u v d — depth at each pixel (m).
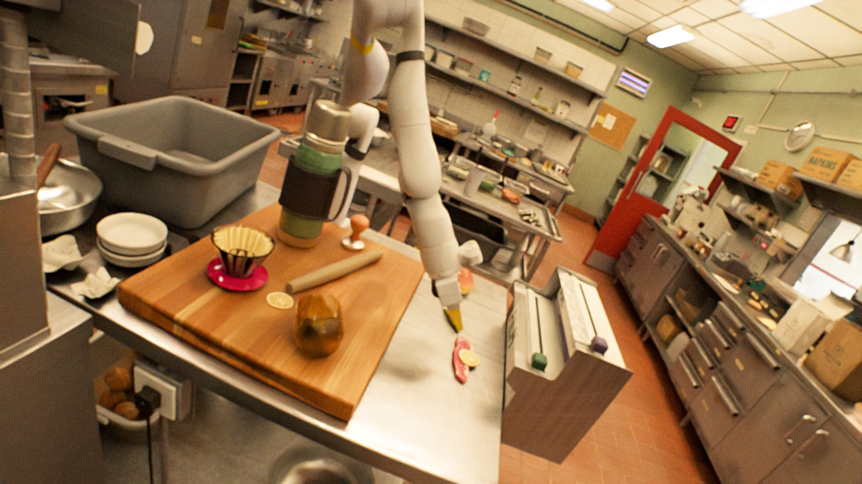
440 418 0.702
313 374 0.618
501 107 4.118
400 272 1.003
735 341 2.403
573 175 6.888
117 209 0.805
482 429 0.716
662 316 3.584
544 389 0.744
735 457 2.017
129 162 0.731
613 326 3.710
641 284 3.959
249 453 1.169
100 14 0.378
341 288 0.847
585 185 6.923
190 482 1.013
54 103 1.840
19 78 0.385
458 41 3.923
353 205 1.952
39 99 1.724
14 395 0.479
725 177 4.131
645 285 3.868
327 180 0.850
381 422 0.644
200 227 0.895
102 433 1.007
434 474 0.597
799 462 1.656
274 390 0.611
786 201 3.097
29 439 0.527
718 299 3.231
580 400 0.744
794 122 3.489
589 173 6.836
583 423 0.764
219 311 0.645
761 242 3.081
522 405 0.765
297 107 5.869
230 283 0.695
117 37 0.386
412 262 1.073
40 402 0.525
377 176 1.920
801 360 2.007
